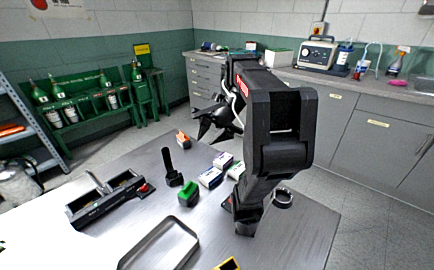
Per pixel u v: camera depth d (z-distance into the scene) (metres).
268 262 0.467
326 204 1.611
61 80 1.890
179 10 2.624
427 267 1.238
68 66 1.916
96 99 2.186
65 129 1.926
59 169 1.934
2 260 0.472
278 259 0.473
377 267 1.229
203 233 0.526
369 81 1.471
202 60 2.272
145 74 2.568
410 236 1.399
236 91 0.461
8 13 1.536
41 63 1.767
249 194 0.367
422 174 1.417
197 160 0.778
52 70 1.838
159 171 0.724
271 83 0.270
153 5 2.336
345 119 1.569
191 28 2.879
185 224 0.511
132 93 2.521
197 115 0.482
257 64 0.366
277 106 0.245
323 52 1.574
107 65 2.176
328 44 1.546
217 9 2.506
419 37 1.533
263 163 0.244
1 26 1.532
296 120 0.270
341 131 1.632
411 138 1.360
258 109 0.225
